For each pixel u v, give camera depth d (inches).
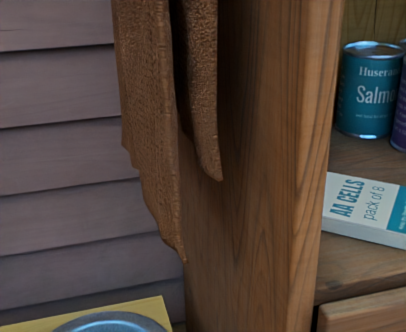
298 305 15.30
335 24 11.64
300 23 11.88
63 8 25.60
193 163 25.48
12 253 30.51
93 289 33.28
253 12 14.69
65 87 27.33
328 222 18.30
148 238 33.22
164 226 17.23
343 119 26.21
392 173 22.52
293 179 13.53
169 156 14.87
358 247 17.67
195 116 15.03
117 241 32.70
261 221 16.54
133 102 18.78
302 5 11.65
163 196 16.84
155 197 18.69
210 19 13.23
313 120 12.60
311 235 14.22
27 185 28.95
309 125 12.63
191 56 14.34
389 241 17.55
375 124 25.49
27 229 30.31
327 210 18.65
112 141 29.48
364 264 16.83
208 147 15.06
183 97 17.85
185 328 35.96
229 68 17.62
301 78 12.23
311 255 14.55
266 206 15.88
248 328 19.81
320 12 11.41
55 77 27.04
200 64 14.09
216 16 13.23
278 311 16.14
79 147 29.08
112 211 31.39
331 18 11.55
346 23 28.22
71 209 30.66
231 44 17.04
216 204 22.05
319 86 12.23
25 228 30.26
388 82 24.59
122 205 31.44
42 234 30.65
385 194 19.62
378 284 16.44
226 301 22.71
